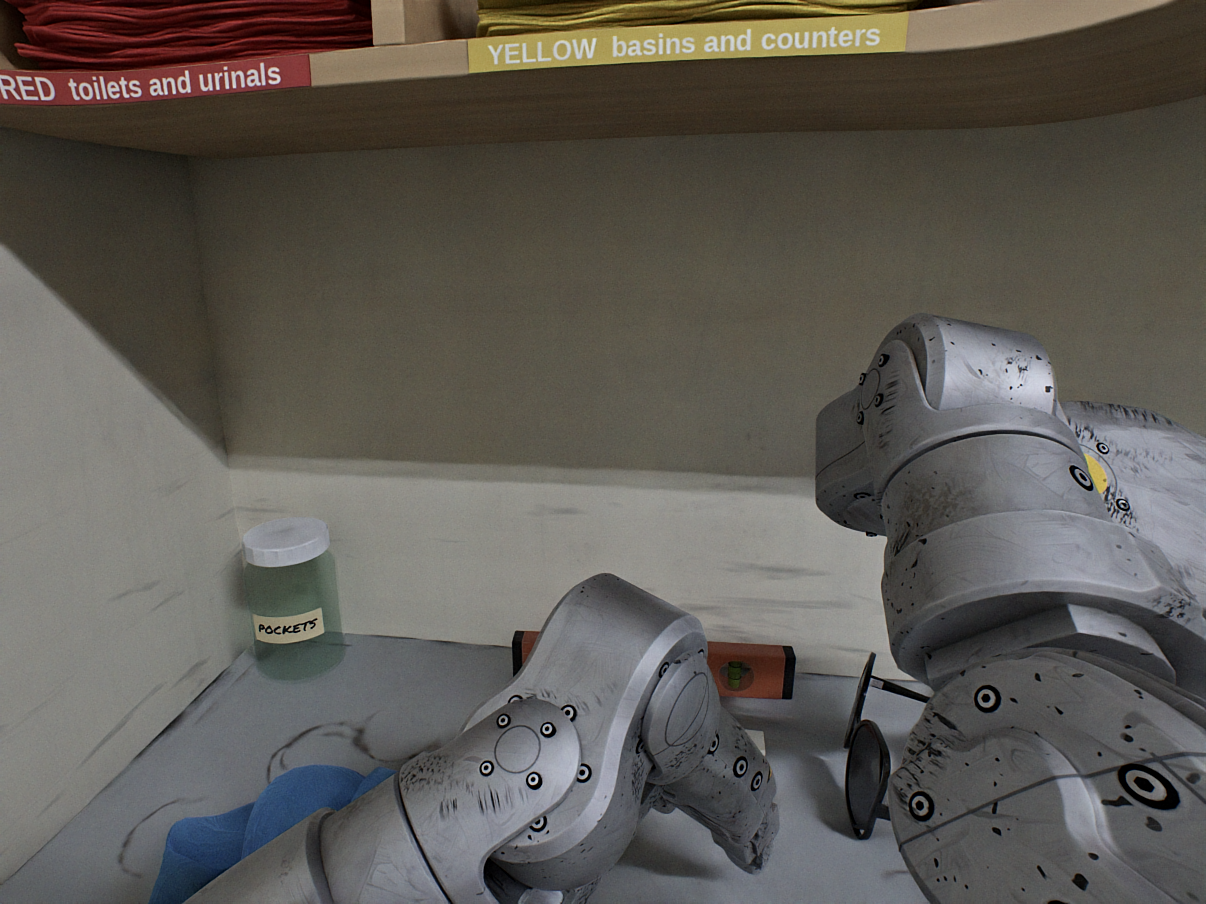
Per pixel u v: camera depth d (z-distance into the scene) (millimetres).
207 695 599
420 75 304
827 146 504
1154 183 475
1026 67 302
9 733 451
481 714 239
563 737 219
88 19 356
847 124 464
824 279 528
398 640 678
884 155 498
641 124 458
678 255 543
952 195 497
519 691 240
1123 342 502
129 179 531
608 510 610
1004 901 131
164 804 481
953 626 184
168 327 582
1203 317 491
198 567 630
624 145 529
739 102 379
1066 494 186
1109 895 122
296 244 598
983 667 155
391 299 595
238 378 642
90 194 495
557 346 580
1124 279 491
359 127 440
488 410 606
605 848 221
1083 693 137
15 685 452
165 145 481
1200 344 496
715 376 563
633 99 366
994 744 142
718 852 438
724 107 395
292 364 628
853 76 309
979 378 220
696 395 569
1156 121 467
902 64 285
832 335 538
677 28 280
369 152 565
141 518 559
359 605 684
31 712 464
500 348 589
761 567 598
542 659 243
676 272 547
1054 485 188
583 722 227
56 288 471
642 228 543
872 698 578
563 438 600
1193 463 280
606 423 590
